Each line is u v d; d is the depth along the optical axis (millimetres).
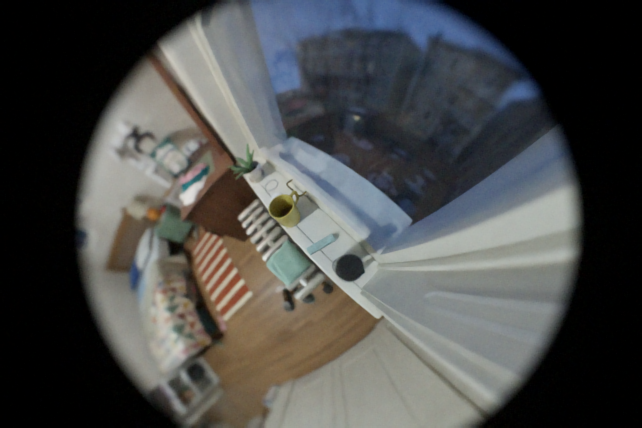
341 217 351
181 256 874
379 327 819
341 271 180
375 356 530
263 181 479
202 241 1157
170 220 703
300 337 854
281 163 429
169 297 445
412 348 390
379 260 349
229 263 1081
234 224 772
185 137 546
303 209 430
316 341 841
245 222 598
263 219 608
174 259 749
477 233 61
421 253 161
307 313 950
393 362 385
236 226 803
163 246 672
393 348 488
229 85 145
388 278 252
